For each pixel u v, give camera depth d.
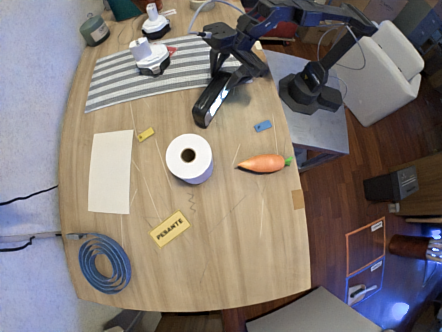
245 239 0.385
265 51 0.731
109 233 0.378
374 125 1.295
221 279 0.365
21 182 0.261
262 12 0.250
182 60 0.473
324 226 1.118
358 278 1.022
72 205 0.387
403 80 0.676
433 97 1.535
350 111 1.309
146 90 0.451
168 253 0.375
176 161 0.310
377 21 0.889
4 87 0.174
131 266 0.364
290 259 0.375
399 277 0.985
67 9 0.325
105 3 0.506
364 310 0.939
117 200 0.394
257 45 0.496
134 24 0.524
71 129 0.431
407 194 0.767
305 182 1.179
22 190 0.261
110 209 0.389
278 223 0.393
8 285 0.115
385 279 0.997
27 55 0.227
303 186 1.173
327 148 0.641
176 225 0.387
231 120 0.439
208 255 0.376
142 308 0.340
